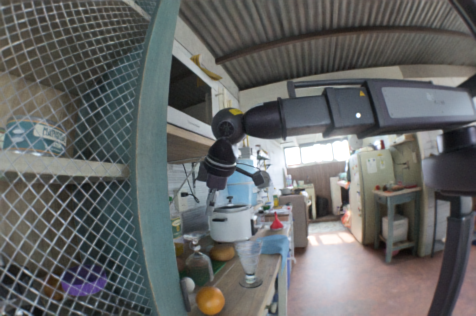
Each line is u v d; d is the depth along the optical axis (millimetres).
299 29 1187
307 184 4374
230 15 1054
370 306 799
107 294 252
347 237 2367
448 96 185
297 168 4539
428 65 1152
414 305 552
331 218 3493
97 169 158
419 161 1250
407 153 1494
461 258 212
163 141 229
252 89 1998
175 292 192
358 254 1715
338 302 1000
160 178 215
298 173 4514
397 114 220
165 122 237
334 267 1598
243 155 1684
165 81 242
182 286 201
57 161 103
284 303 897
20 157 76
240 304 336
